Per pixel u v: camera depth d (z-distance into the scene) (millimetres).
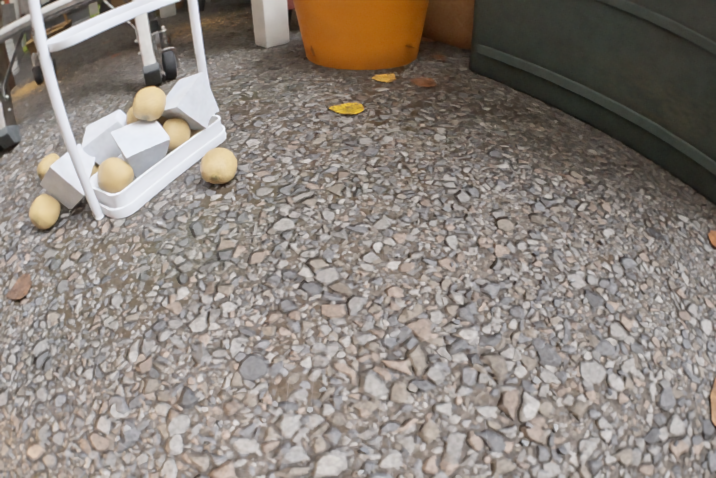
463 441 267
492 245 418
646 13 431
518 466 247
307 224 448
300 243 427
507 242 421
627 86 540
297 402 297
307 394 302
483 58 771
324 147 569
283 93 724
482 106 677
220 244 428
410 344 334
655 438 238
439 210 462
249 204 477
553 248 413
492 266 396
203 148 557
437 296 371
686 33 388
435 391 301
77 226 459
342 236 433
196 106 518
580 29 560
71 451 244
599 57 558
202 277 393
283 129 614
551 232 432
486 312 355
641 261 392
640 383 281
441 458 259
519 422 274
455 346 331
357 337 341
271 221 453
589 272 384
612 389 282
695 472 200
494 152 558
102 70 1029
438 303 365
